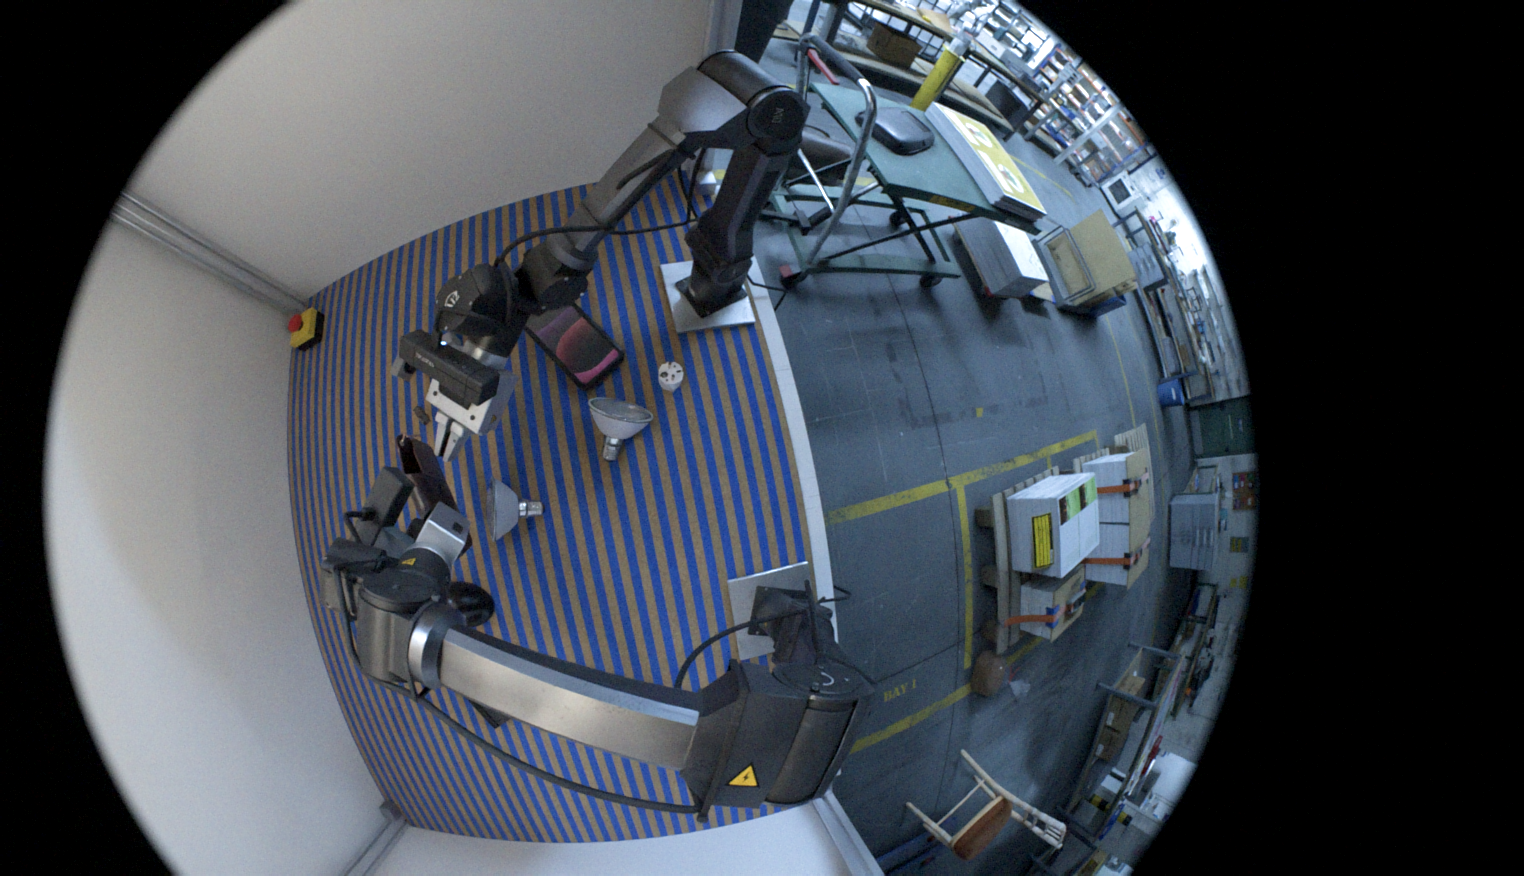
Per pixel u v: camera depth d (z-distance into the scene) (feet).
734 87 0.617
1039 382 4.591
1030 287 3.762
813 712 0.612
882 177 2.202
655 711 0.624
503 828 1.967
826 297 4.604
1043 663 4.477
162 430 0.835
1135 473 2.875
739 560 2.008
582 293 1.290
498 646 0.692
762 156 0.925
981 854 4.346
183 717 0.615
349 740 1.928
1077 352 4.614
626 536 2.011
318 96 0.577
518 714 0.649
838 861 1.358
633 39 0.945
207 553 1.165
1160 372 4.647
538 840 1.966
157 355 0.711
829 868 1.329
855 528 4.540
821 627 1.349
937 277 4.179
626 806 1.975
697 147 0.807
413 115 1.049
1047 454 4.727
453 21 0.565
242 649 1.274
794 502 2.014
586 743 0.630
